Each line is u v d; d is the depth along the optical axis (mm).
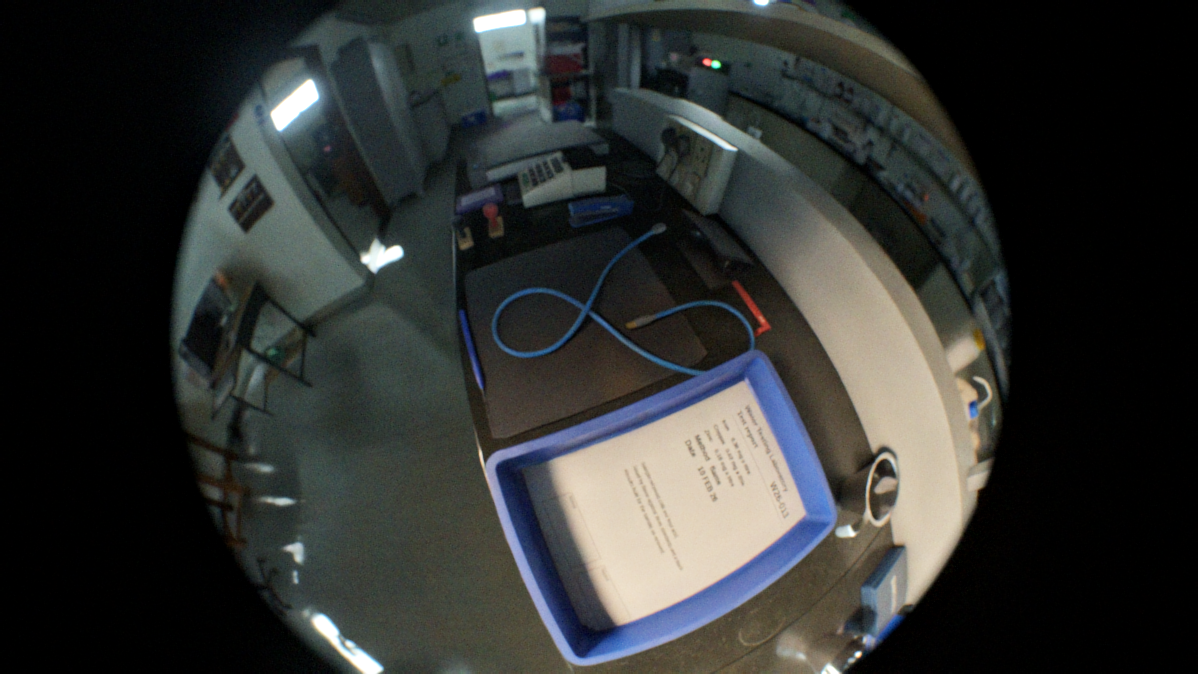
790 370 322
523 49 3695
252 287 728
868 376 250
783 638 124
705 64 1573
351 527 796
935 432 122
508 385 322
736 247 374
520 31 3222
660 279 403
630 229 462
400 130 1571
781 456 261
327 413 1110
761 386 289
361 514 848
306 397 1149
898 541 133
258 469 784
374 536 800
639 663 143
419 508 914
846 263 251
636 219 477
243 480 661
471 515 922
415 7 1014
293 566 489
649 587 200
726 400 302
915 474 144
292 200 721
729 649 137
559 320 366
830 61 133
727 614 170
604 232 453
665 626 153
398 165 1776
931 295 675
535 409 307
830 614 119
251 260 713
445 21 1634
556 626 150
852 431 264
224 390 434
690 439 282
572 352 342
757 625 150
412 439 1079
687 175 474
